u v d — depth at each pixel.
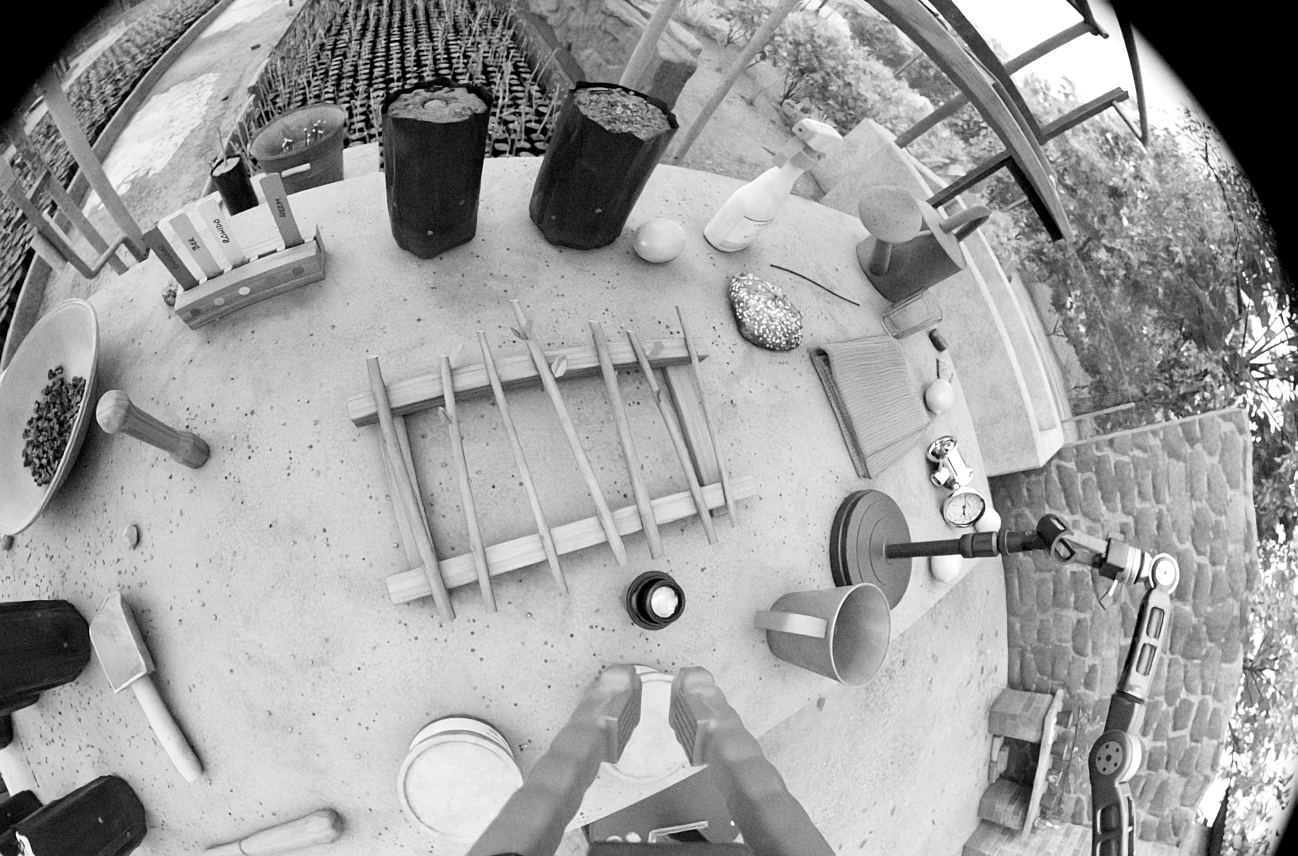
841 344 0.471
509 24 1.403
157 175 0.622
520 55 1.325
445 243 0.323
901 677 1.658
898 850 1.681
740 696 0.412
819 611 0.351
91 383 0.160
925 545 0.398
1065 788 1.544
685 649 0.395
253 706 0.263
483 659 0.336
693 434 0.400
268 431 0.284
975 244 1.514
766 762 0.130
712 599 0.408
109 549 0.213
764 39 0.489
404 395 0.295
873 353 0.496
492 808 0.275
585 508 0.373
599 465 0.380
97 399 0.202
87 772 0.162
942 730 1.815
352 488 0.309
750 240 0.440
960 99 0.777
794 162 0.300
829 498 0.473
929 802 1.782
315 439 0.299
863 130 1.353
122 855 0.130
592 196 0.302
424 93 0.180
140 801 0.192
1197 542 0.656
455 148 0.213
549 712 0.349
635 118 0.236
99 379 0.202
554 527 0.363
